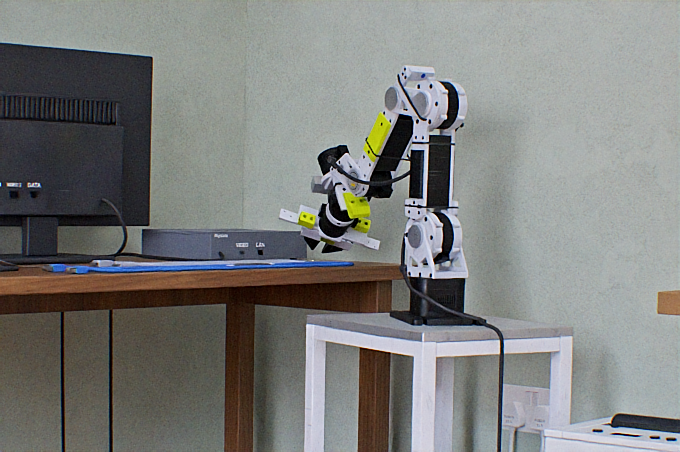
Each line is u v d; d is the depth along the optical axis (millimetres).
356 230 3052
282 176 3436
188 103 3388
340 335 2719
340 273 2895
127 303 3075
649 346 2817
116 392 3256
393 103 2774
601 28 2886
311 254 3378
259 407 3483
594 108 2898
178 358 3384
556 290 2955
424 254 2702
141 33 3282
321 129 3358
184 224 3388
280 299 3227
